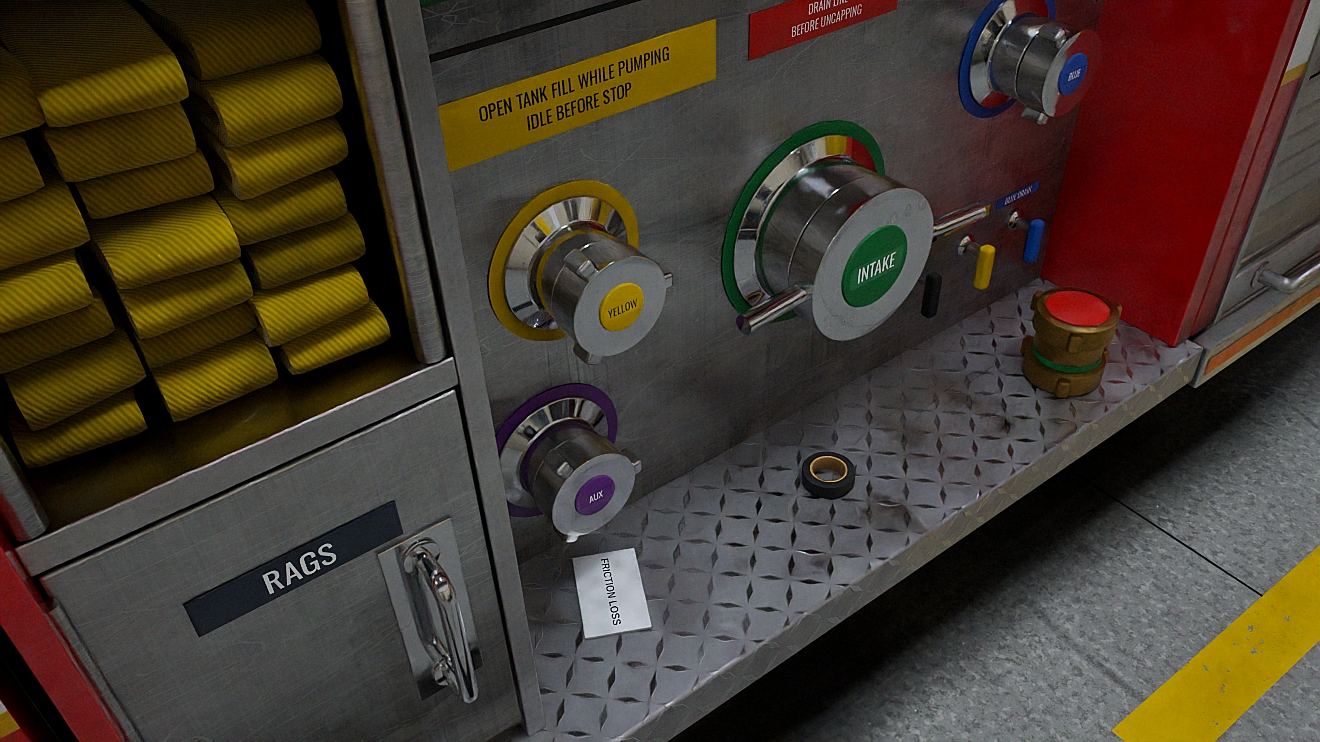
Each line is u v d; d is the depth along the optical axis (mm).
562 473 1029
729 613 1123
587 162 957
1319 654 1643
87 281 631
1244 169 1290
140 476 643
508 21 839
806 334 1295
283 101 597
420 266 670
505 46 848
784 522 1220
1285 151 1365
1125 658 1648
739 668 1087
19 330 599
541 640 1104
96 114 539
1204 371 1475
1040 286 1566
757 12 989
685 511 1239
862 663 1656
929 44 1163
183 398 663
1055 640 1678
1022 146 1378
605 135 954
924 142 1246
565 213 960
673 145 1010
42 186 565
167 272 606
